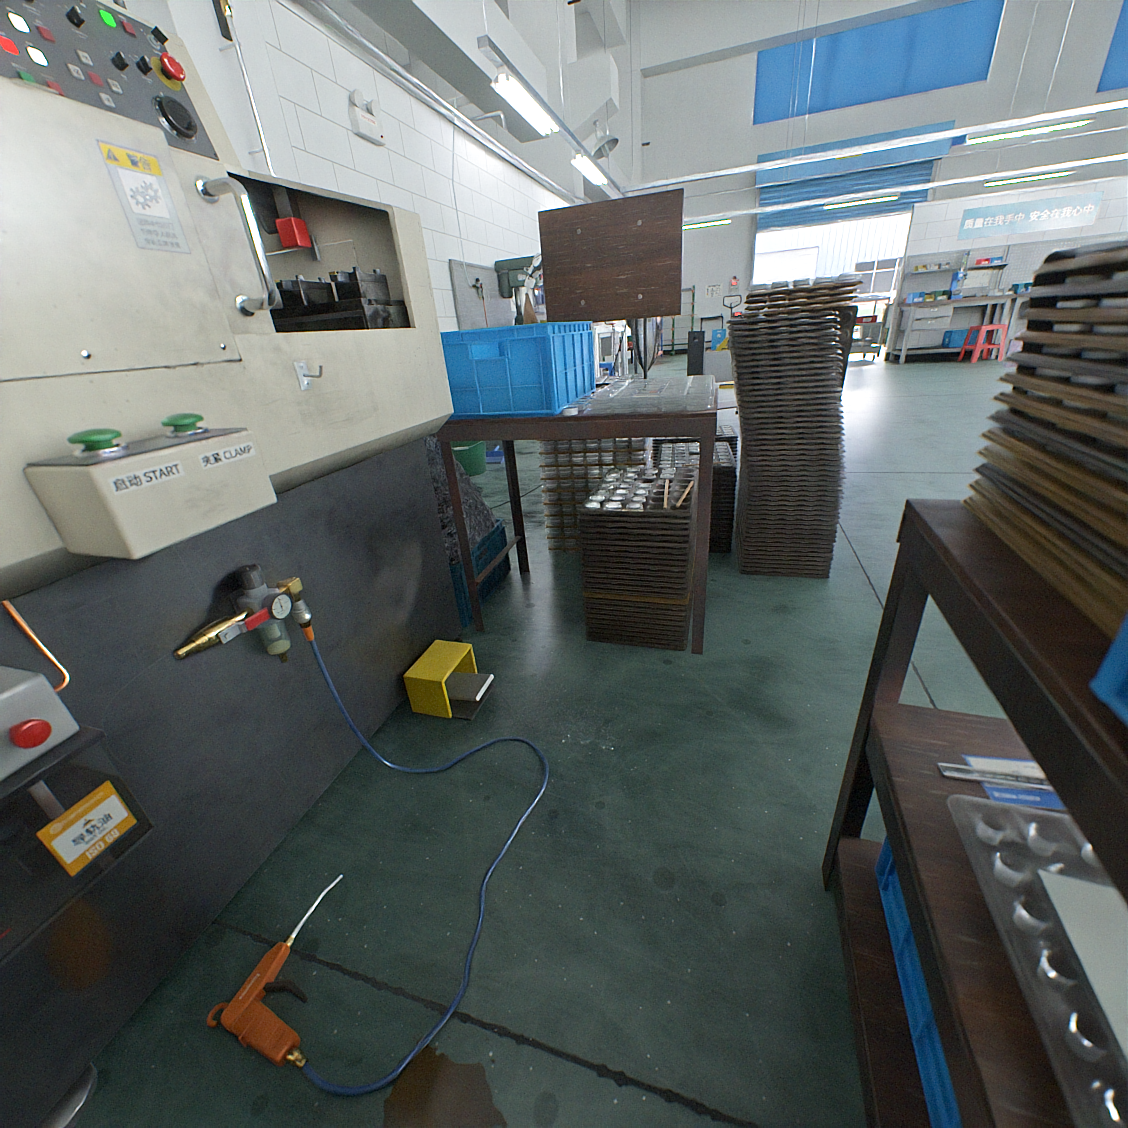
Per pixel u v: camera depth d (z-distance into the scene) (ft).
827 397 4.596
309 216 3.436
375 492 3.378
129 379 1.728
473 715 3.764
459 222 13.341
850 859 2.299
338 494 3.052
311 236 3.457
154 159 1.759
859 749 2.055
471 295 13.973
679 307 4.317
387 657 3.612
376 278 3.084
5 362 1.429
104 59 2.728
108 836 1.679
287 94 8.101
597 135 21.862
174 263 1.844
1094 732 0.761
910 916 1.440
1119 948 1.152
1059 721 0.841
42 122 1.474
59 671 1.718
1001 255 21.919
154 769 2.125
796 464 4.926
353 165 9.573
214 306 1.996
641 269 4.271
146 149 1.735
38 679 1.526
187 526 1.642
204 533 2.270
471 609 5.066
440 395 3.610
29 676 1.524
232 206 2.091
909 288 23.358
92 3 2.720
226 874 2.480
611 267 4.328
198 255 1.925
